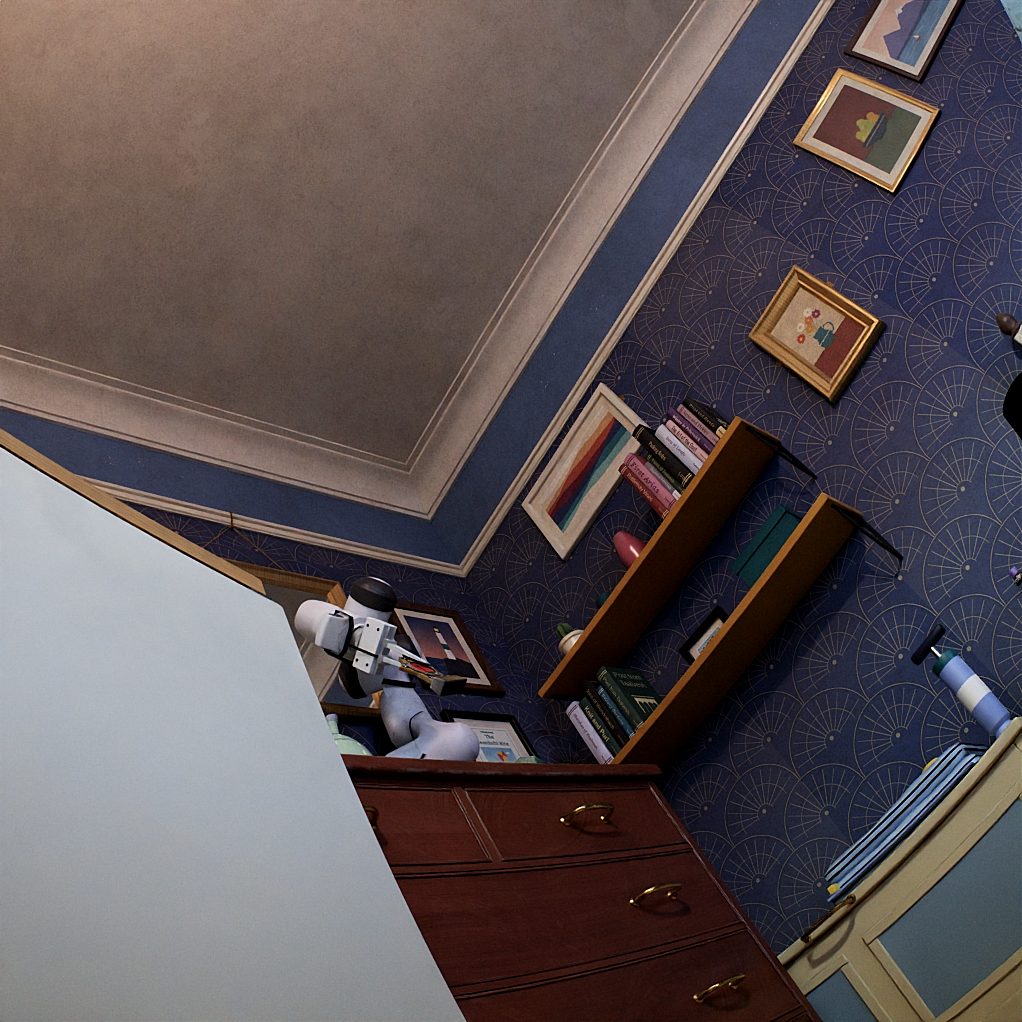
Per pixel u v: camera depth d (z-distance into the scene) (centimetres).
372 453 328.9
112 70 203.6
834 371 215.8
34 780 34.1
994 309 180.8
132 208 234.2
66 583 48.5
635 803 156.2
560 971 108.5
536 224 300.4
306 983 37.8
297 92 235.8
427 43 242.8
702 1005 114.0
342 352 298.0
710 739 222.5
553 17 252.9
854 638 196.9
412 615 273.3
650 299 275.7
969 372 184.9
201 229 249.2
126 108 213.7
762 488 228.1
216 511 257.2
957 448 184.7
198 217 246.3
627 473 242.3
